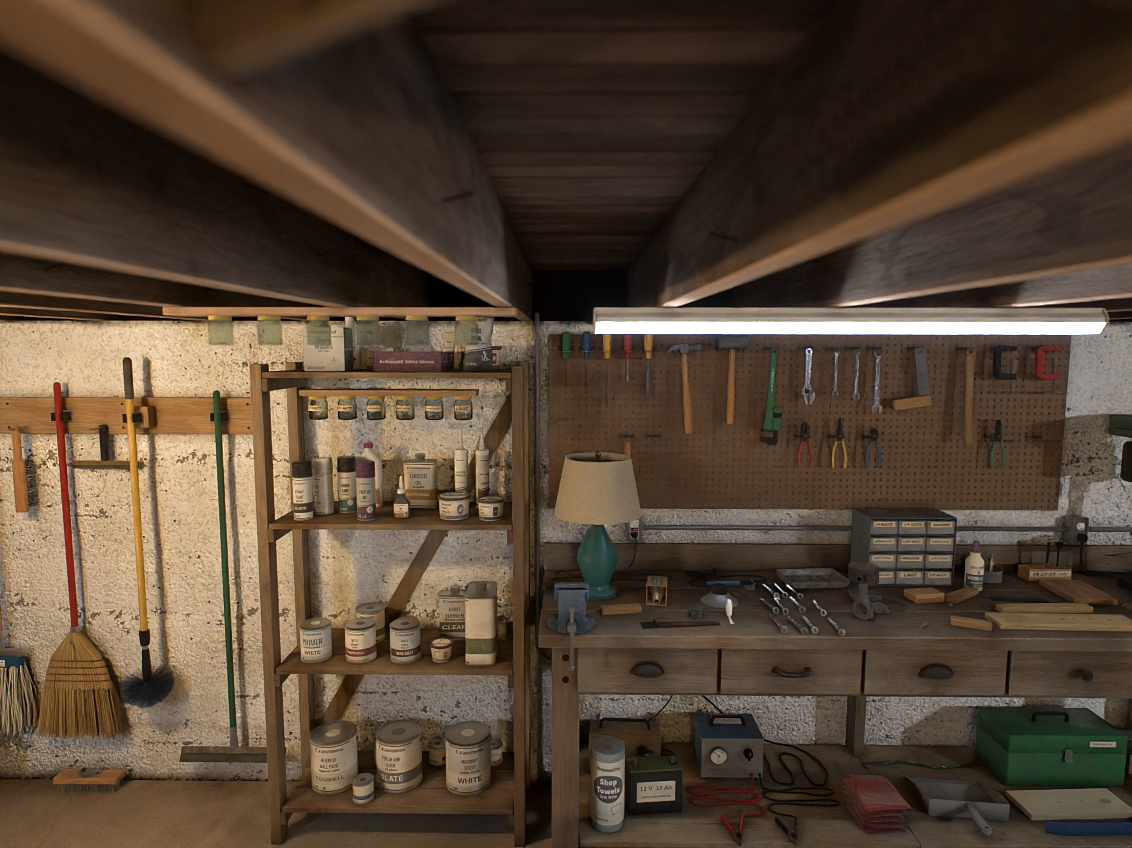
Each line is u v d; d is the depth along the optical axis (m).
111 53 0.232
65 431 2.697
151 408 2.662
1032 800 2.404
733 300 2.697
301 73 0.371
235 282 1.157
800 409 2.645
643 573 2.658
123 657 2.817
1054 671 2.124
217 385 2.696
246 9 0.267
